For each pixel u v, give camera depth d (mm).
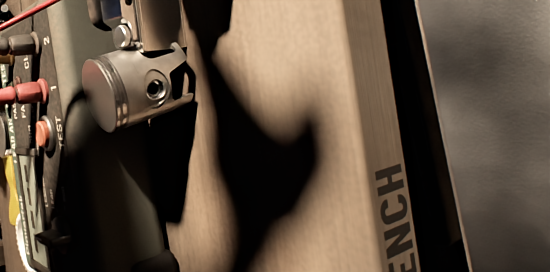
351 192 180
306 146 196
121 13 242
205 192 254
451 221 455
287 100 202
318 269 196
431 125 463
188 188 266
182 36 255
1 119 411
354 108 177
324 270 193
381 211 177
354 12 181
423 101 463
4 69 363
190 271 272
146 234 275
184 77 261
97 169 269
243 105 224
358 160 177
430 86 472
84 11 281
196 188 260
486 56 110
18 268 563
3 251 626
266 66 210
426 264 506
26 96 286
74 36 276
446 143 119
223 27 231
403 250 180
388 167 181
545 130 102
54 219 285
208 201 252
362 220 177
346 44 178
